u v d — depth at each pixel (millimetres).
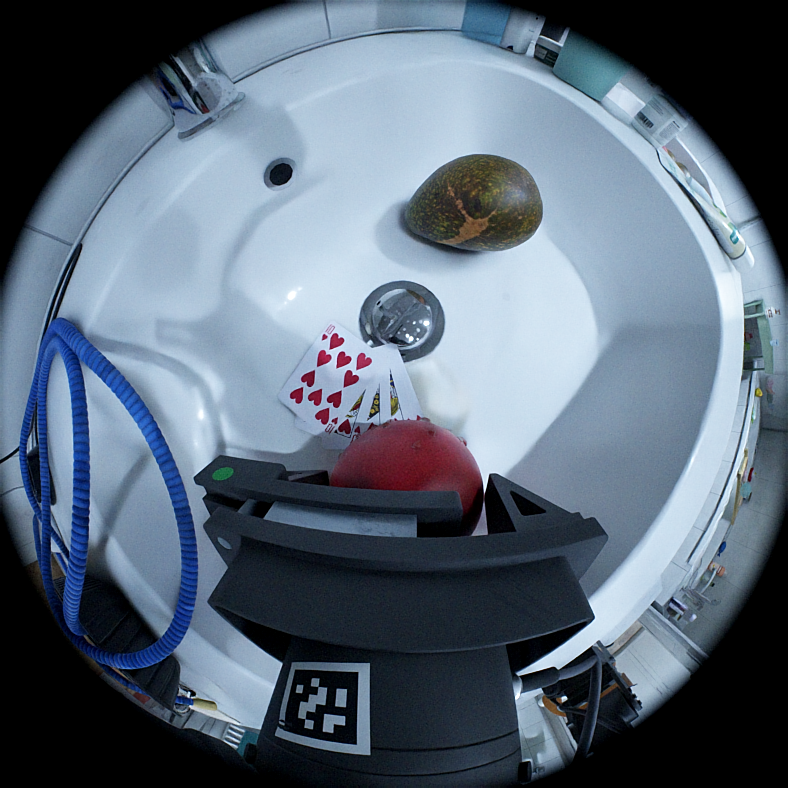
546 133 99
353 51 51
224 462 74
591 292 170
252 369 171
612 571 68
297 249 145
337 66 53
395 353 171
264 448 175
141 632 53
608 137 63
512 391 174
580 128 74
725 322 60
